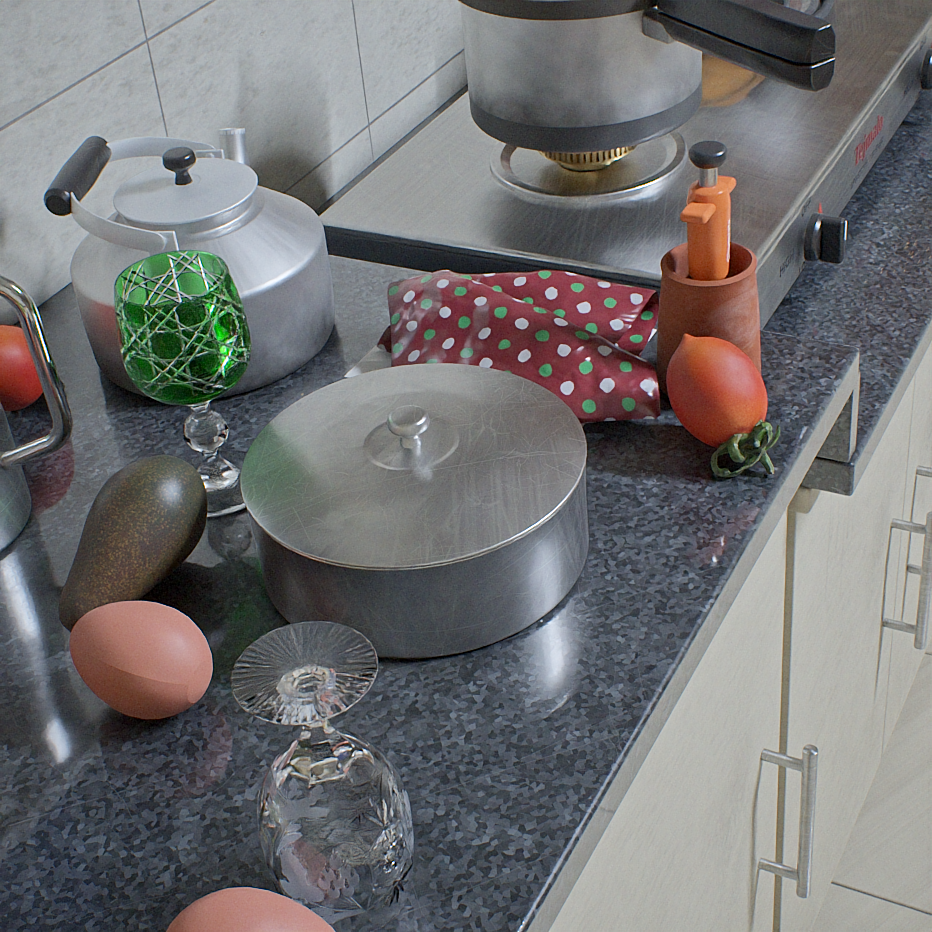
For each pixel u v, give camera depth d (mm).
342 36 1510
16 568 948
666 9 1152
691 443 990
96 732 828
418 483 851
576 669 834
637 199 1268
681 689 847
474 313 1049
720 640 1064
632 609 869
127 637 800
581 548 887
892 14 1540
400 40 1606
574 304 1073
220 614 897
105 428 1064
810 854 1282
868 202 1443
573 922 905
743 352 958
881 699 1707
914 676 1887
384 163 1366
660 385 1036
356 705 827
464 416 899
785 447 978
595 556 909
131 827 772
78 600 873
